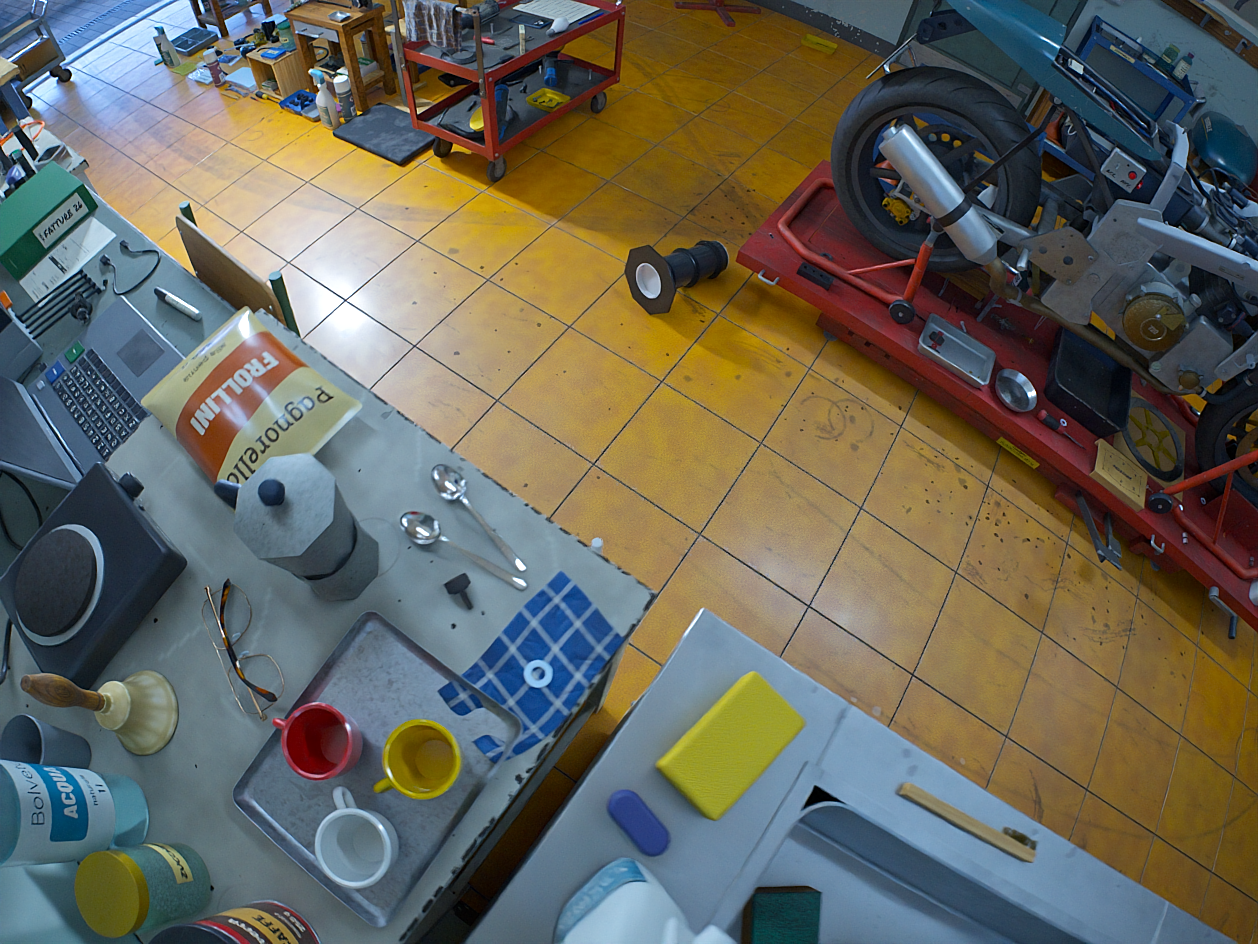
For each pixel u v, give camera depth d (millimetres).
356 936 405
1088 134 1059
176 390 552
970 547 1617
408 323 1781
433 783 453
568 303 1860
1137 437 1615
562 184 2117
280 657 500
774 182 2237
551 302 1856
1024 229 1330
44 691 326
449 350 1748
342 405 579
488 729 493
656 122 2357
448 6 1435
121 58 2633
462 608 538
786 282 1741
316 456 589
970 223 1317
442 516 574
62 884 346
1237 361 1125
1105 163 1079
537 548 569
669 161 2234
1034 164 1266
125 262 884
